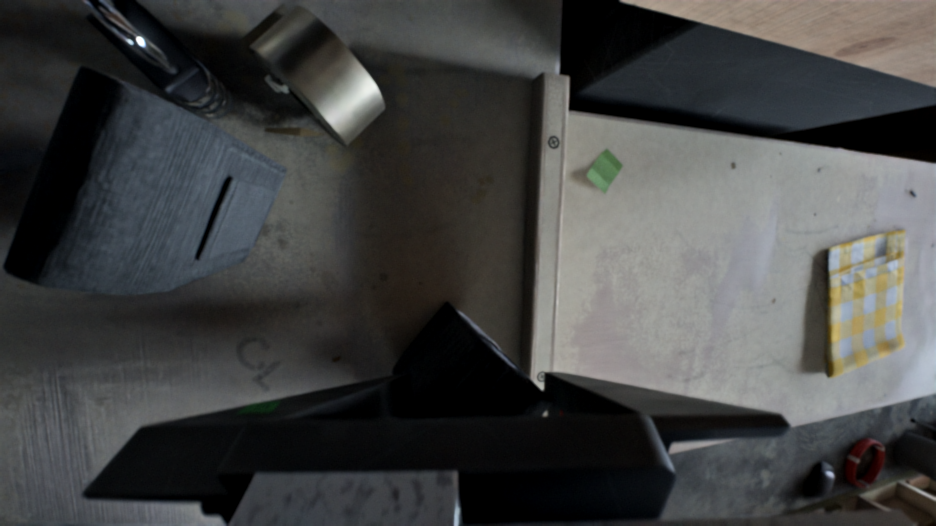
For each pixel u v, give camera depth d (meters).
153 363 0.191
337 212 0.210
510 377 0.123
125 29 0.118
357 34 0.202
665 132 0.312
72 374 0.181
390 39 0.207
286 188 0.200
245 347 0.203
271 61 0.146
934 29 0.150
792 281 0.382
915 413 2.311
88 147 0.080
